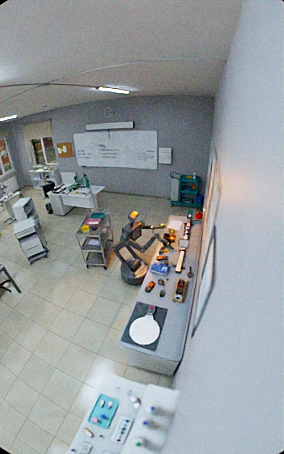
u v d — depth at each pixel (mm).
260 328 220
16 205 4153
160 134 4916
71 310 2784
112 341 2372
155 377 1938
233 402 198
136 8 384
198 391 449
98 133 5423
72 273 3466
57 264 3667
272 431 74
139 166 5657
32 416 1311
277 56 191
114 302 2934
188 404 506
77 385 1810
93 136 5529
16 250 4032
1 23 223
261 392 142
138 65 1286
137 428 664
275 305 197
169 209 5424
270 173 287
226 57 900
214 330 530
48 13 303
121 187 6313
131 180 6041
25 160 7015
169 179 5606
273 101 255
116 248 3105
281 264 207
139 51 917
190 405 470
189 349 1104
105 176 6264
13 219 5180
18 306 2759
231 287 458
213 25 479
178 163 5233
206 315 783
